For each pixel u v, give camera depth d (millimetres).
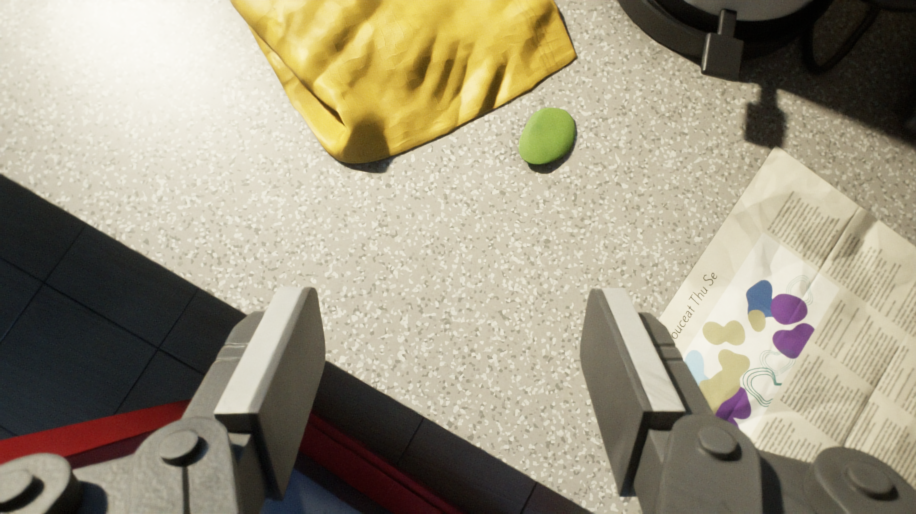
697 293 354
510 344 340
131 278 1203
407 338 336
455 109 357
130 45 350
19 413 1143
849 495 68
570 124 362
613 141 367
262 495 85
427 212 349
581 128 366
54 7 350
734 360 349
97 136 340
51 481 67
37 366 1160
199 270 332
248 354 89
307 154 349
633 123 370
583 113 368
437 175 353
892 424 351
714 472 70
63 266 1195
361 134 335
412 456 1193
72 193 333
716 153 372
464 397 333
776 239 365
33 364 1160
